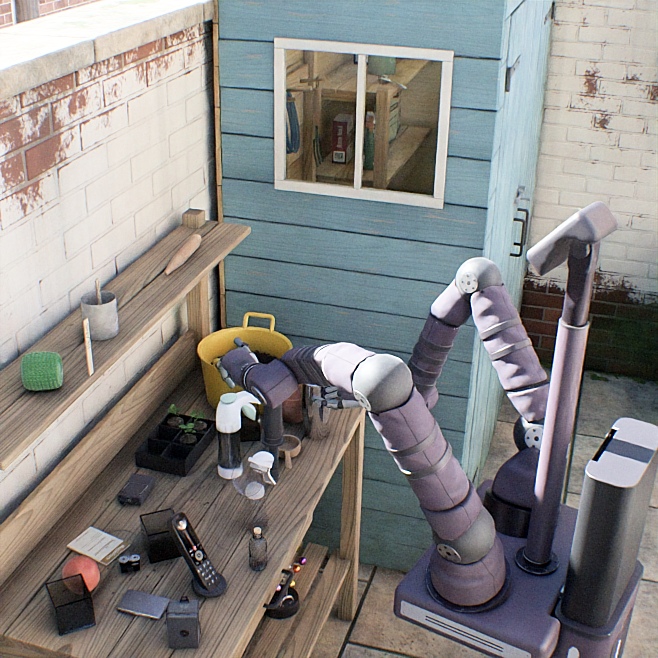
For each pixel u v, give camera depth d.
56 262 2.159
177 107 2.639
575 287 1.644
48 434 2.236
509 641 1.752
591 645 1.775
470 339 2.879
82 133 2.175
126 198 2.434
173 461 2.367
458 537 1.691
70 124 2.126
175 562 2.091
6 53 1.934
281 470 2.414
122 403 2.454
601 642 1.770
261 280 3.005
